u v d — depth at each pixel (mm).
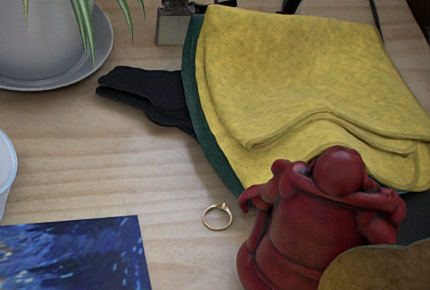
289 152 621
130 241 623
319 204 524
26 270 603
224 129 654
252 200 579
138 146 680
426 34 813
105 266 609
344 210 522
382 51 748
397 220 528
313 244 539
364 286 453
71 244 619
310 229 532
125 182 657
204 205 648
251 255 591
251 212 647
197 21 693
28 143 676
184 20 734
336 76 717
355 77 717
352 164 507
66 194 647
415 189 648
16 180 653
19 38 668
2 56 690
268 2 794
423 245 413
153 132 690
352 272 452
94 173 661
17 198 642
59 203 642
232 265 617
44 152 671
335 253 541
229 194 656
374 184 531
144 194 651
